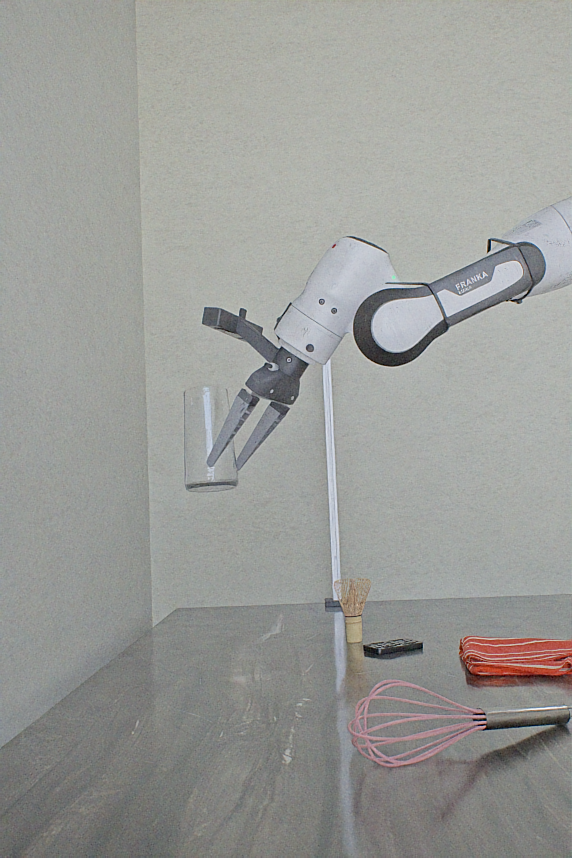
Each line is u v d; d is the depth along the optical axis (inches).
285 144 79.17
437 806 25.63
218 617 67.28
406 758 30.30
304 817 25.21
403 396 76.62
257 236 78.56
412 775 28.48
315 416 76.87
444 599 72.26
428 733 28.96
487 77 78.73
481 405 76.20
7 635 41.74
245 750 32.05
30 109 48.88
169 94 80.15
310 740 32.98
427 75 79.03
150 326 78.35
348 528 75.88
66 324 53.99
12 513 43.16
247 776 29.09
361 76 79.35
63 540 51.34
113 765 30.92
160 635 59.68
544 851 22.20
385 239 77.92
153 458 77.30
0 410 42.18
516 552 74.95
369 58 79.46
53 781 29.42
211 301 78.26
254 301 78.06
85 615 55.24
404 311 38.59
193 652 52.64
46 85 52.11
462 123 78.48
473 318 76.90
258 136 79.36
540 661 43.69
